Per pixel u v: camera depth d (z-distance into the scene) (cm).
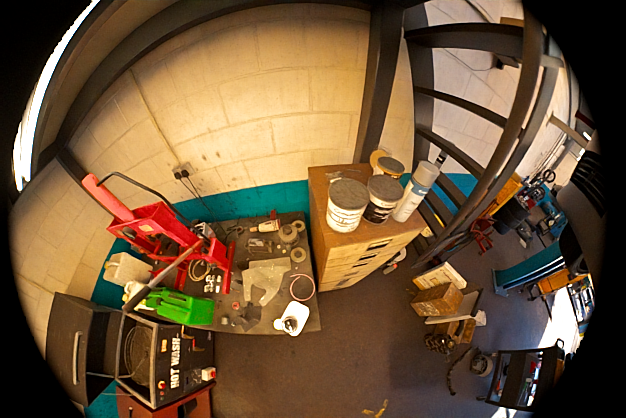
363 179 57.5
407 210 37.3
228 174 81.8
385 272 148.2
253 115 57.1
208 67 34.0
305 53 37.8
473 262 135.6
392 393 63.2
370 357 93.8
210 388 66.9
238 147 69.1
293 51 36.6
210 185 85.4
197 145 61.5
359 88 51.2
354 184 36.2
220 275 82.6
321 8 22.2
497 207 126.3
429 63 30.4
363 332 112.2
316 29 29.6
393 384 69.7
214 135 60.1
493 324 68.8
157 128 43.9
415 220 42.3
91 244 39.7
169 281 75.8
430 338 84.7
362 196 33.2
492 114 15.7
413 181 31.4
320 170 62.6
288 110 58.2
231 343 105.5
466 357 60.6
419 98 44.9
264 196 102.8
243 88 45.8
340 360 95.8
